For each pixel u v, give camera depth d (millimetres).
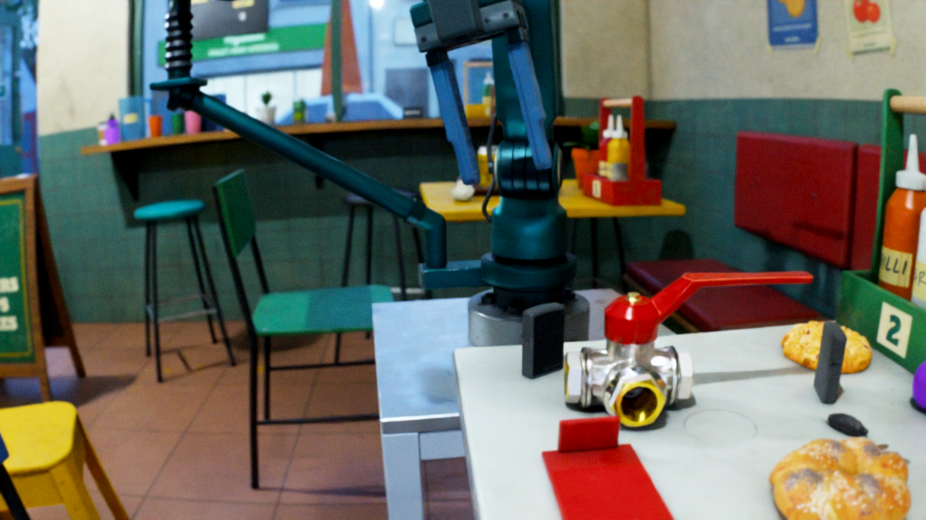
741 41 2001
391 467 570
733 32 2049
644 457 373
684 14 2447
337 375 2375
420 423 563
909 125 1189
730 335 580
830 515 262
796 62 1671
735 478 337
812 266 1694
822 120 1578
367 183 700
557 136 2901
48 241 1985
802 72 1647
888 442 345
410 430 564
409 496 580
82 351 2545
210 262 2947
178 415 1990
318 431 1928
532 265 693
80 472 928
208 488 1564
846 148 1409
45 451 864
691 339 575
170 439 1819
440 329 799
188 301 2981
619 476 346
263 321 1586
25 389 2081
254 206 2905
